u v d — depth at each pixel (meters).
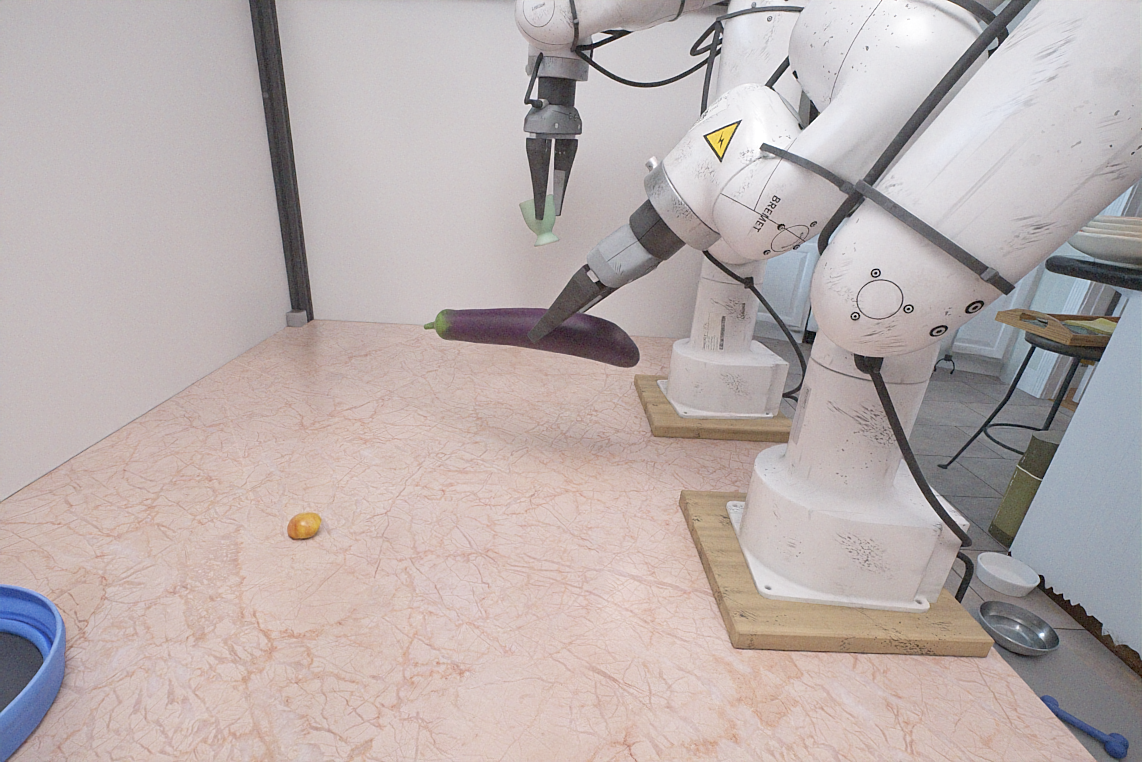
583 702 0.353
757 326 4.056
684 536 0.521
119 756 0.306
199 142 0.772
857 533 0.399
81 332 0.590
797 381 3.206
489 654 0.384
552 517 0.537
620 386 0.869
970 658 0.405
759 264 0.688
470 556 0.477
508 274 1.083
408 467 0.607
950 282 0.262
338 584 0.437
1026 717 0.362
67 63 0.557
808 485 0.426
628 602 0.437
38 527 0.480
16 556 0.446
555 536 0.509
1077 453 1.544
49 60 0.537
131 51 0.640
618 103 0.966
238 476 0.572
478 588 0.442
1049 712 0.366
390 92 0.956
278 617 0.403
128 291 0.654
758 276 0.690
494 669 0.373
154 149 0.685
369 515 0.523
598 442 0.688
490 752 0.320
